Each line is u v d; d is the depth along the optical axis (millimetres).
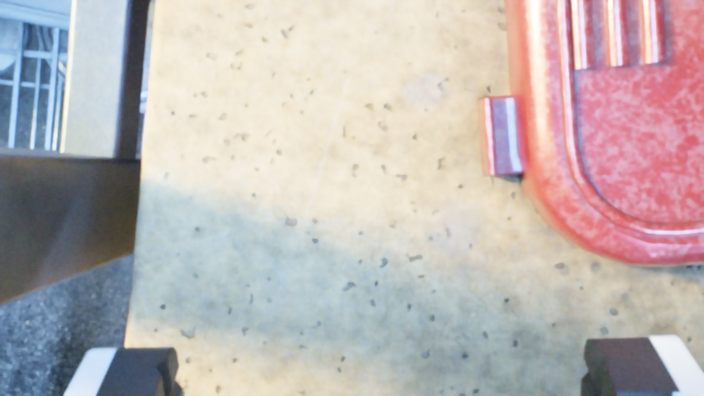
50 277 180
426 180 185
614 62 166
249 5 184
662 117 168
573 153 167
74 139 227
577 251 185
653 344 138
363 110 185
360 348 186
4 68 933
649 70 168
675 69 168
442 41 184
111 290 1093
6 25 878
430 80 184
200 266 186
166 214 186
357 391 187
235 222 186
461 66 184
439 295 186
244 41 184
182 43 185
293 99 185
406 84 184
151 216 186
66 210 186
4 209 153
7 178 153
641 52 168
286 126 185
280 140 185
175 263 186
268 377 187
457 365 186
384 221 185
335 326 186
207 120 185
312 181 185
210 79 185
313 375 187
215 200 186
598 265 185
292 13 184
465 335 186
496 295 186
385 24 184
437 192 185
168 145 185
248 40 184
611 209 168
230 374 187
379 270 186
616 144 168
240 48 184
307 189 185
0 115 1087
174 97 185
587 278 185
